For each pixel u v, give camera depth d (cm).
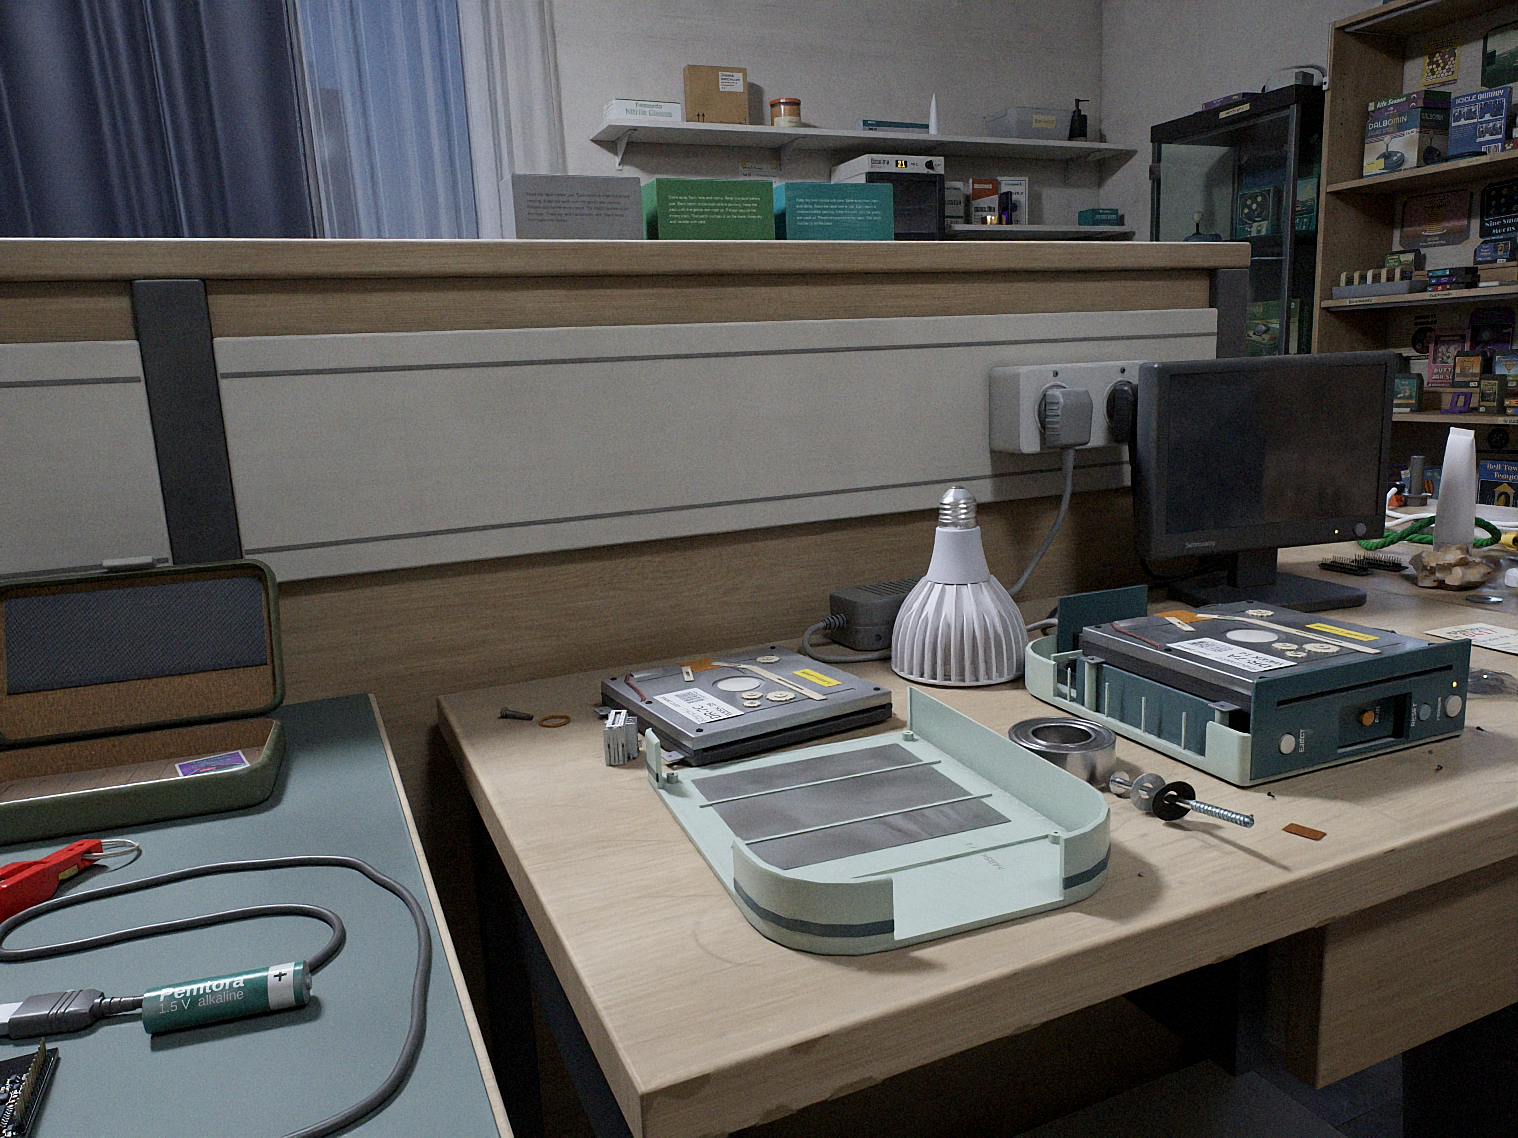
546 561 78.4
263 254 66.7
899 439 87.6
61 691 60.2
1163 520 85.9
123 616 61.8
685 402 79.6
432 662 76.2
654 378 78.3
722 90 338.0
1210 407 85.3
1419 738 56.4
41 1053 32.7
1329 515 89.9
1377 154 289.6
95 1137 30.3
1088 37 401.5
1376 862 45.6
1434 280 272.8
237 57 282.1
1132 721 60.5
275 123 288.7
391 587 74.2
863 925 39.1
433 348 71.7
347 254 68.7
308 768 58.7
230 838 50.0
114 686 61.0
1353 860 45.1
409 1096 31.4
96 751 58.8
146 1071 33.1
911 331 86.5
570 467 76.8
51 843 50.4
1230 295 100.1
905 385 87.1
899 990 37.2
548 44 323.3
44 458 63.7
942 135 358.2
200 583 63.3
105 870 47.2
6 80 264.8
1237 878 43.9
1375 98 294.9
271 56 285.6
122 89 269.5
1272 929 43.5
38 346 62.7
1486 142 269.2
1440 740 57.7
